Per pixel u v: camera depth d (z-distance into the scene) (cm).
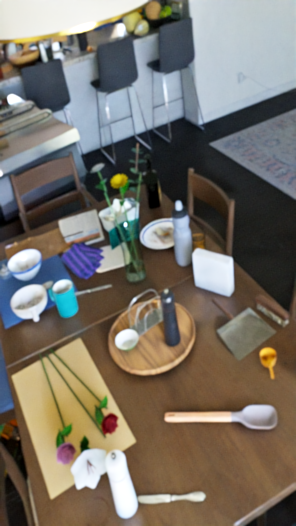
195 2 450.2
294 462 113.5
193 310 161.6
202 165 427.7
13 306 173.1
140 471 118.6
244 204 362.2
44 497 117.6
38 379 148.9
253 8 480.4
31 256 198.6
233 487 111.3
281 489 109.0
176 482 114.7
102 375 145.8
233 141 455.8
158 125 524.7
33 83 395.0
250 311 154.7
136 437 126.5
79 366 150.2
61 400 140.7
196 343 149.4
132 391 138.8
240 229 336.5
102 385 142.5
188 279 175.4
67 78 459.2
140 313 160.2
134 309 162.4
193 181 222.0
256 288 164.9
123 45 414.8
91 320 166.8
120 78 427.6
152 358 143.2
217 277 162.9
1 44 449.2
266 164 406.5
